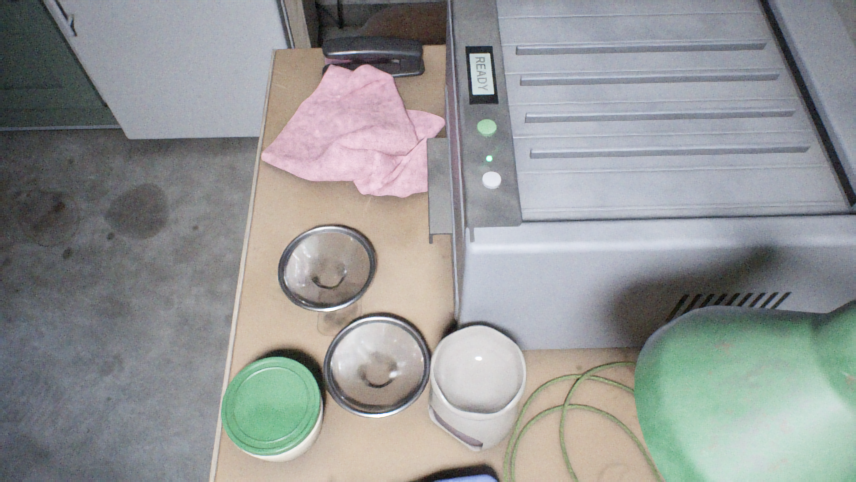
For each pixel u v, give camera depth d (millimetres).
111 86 1636
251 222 830
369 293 774
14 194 1769
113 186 1780
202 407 1456
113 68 1586
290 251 772
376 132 842
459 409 589
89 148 1851
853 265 573
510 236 544
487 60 652
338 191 853
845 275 589
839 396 284
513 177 577
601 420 693
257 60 1574
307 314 761
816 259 563
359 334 720
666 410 325
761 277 589
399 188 822
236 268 1641
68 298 1601
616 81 672
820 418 287
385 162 831
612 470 666
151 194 1764
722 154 626
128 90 1649
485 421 620
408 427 690
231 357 735
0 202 1755
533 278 580
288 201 845
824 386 287
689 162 621
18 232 1704
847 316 286
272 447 617
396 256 801
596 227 548
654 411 331
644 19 727
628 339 703
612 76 667
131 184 1783
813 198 598
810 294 620
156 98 1675
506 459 668
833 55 656
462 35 673
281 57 985
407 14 1918
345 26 2108
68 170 1810
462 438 680
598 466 668
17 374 1500
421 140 835
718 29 718
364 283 781
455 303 703
